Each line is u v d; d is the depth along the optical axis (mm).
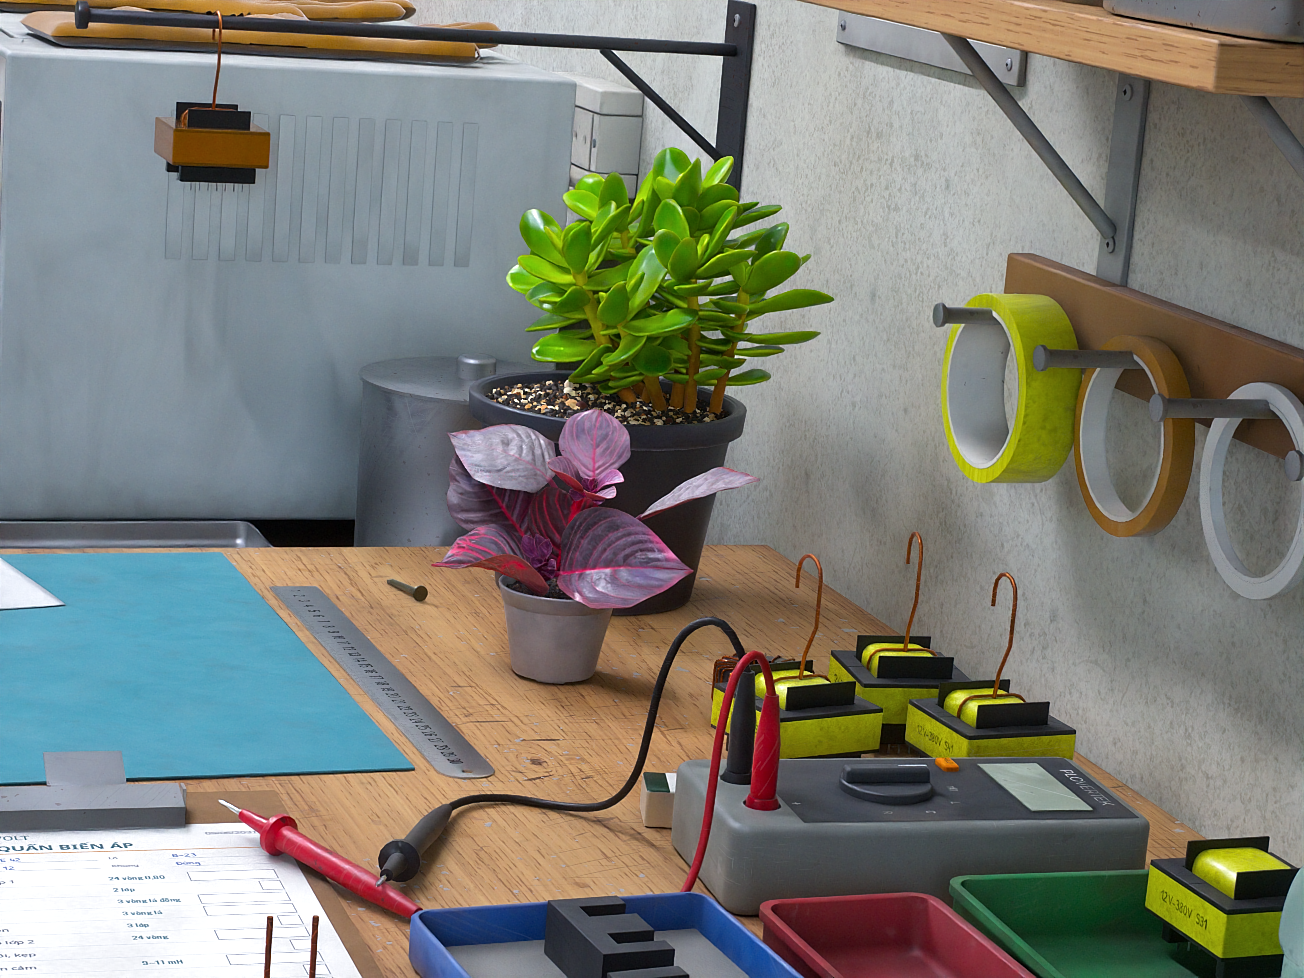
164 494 1894
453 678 1488
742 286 1626
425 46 1940
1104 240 1433
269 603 1596
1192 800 1365
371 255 1903
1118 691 1428
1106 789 1275
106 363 1863
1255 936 1140
